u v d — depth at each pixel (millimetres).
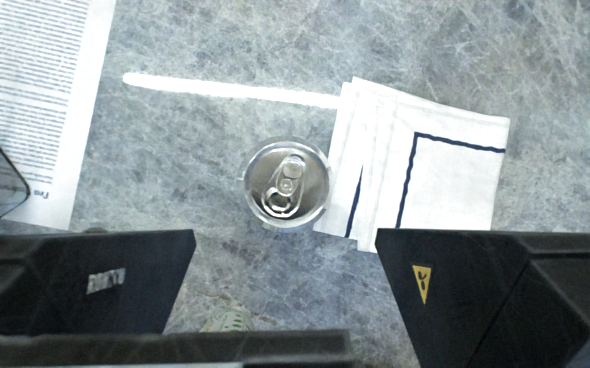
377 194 314
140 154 299
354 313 317
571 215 337
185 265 132
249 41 307
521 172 332
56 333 59
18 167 289
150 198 300
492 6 329
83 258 66
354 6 316
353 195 314
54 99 292
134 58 298
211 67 304
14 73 289
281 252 311
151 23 299
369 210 314
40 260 54
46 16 291
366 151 314
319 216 199
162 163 301
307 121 312
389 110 315
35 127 290
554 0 334
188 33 302
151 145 300
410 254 108
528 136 333
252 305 308
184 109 302
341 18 315
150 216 300
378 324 319
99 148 296
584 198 338
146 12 299
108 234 75
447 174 320
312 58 313
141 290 92
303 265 313
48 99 291
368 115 315
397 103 316
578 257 55
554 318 50
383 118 316
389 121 315
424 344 97
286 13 310
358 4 316
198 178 304
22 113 289
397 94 318
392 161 315
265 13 308
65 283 60
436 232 89
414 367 323
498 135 320
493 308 65
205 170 304
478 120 323
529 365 55
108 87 296
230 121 306
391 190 316
